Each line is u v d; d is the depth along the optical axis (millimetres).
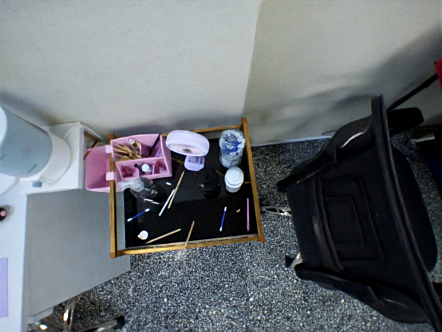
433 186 1374
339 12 550
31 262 659
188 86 575
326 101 1001
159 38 418
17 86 494
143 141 725
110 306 1295
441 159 1325
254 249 1336
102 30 386
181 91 593
